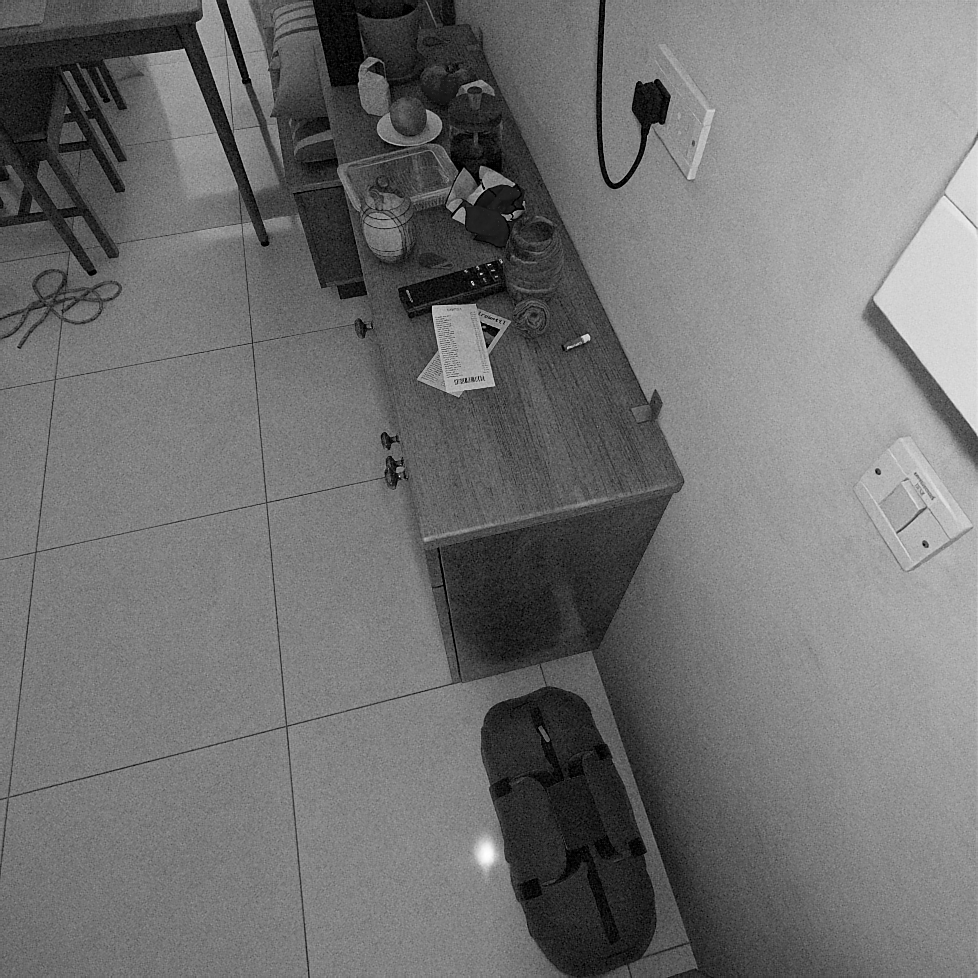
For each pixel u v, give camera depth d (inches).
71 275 88.08
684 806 44.11
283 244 91.00
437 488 32.10
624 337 36.45
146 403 76.94
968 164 10.21
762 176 21.46
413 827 54.20
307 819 54.55
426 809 54.88
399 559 66.55
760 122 20.97
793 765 28.00
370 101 47.63
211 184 97.92
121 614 63.75
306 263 89.01
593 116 34.04
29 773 56.49
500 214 40.06
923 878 21.12
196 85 111.78
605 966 43.11
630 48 28.47
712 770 37.53
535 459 32.93
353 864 52.87
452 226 42.05
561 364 36.10
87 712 59.06
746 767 32.82
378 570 65.95
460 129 41.32
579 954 42.76
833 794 25.36
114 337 82.30
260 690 59.96
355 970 49.34
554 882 42.45
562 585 41.97
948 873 19.91
